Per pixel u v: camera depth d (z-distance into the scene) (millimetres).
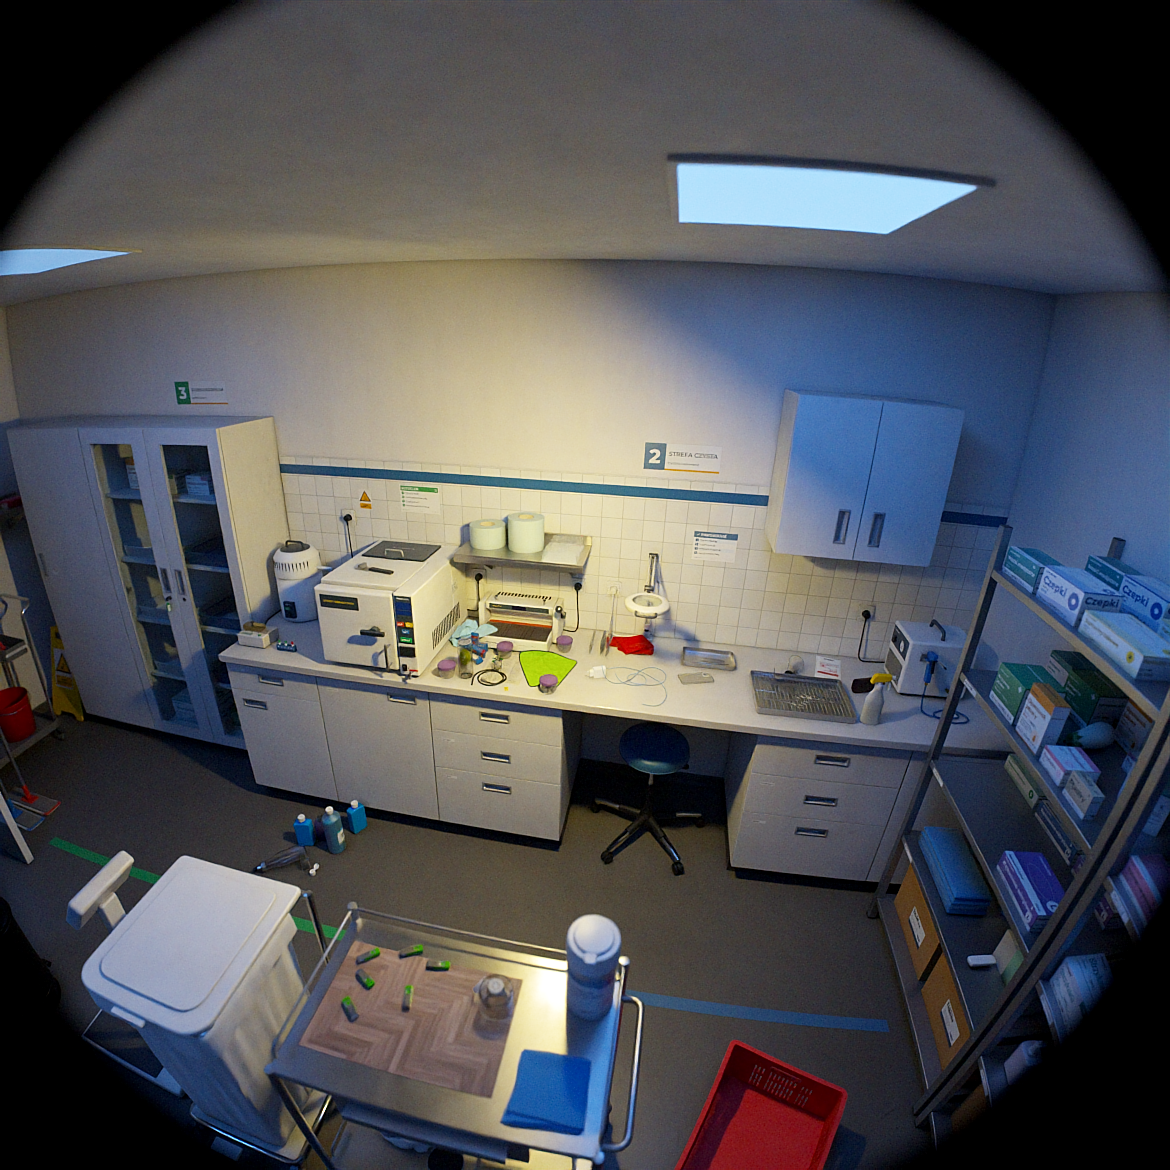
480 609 2815
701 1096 1768
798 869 2531
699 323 2375
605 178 1157
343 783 2830
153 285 2712
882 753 2239
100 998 1150
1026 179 844
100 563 2909
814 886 2595
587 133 891
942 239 1442
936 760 2067
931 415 2038
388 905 2453
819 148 880
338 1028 1208
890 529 2218
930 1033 1796
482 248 2131
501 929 2374
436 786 2730
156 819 2790
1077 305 1924
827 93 666
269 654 2652
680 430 2550
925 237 1448
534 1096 1095
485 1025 1243
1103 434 1795
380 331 2616
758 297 2296
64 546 2920
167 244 1761
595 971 1182
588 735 3211
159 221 1405
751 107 742
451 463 2795
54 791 2875
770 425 2474
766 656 2778
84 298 2801
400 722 2612
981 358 2214
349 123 830
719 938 2352
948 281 2135
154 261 2098
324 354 2702
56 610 3118
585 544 2805
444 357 2612
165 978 1197
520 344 2533
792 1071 1665
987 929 1788
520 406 2635
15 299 2653
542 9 513
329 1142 1564
